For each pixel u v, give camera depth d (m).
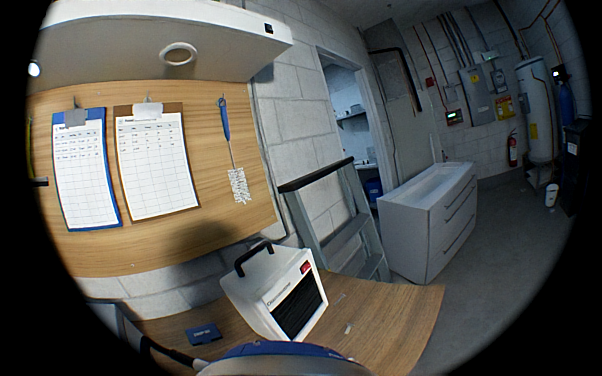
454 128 1.979
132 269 0.190
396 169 1.837
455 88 1.920
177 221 0.365
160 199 0.337
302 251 0.338
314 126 0.959
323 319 0.269
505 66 1.306
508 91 1.331
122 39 0.199
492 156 1.566
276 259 0.314
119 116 0.290
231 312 0.294
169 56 0.340
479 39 1.526
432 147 1.631
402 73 1.892
